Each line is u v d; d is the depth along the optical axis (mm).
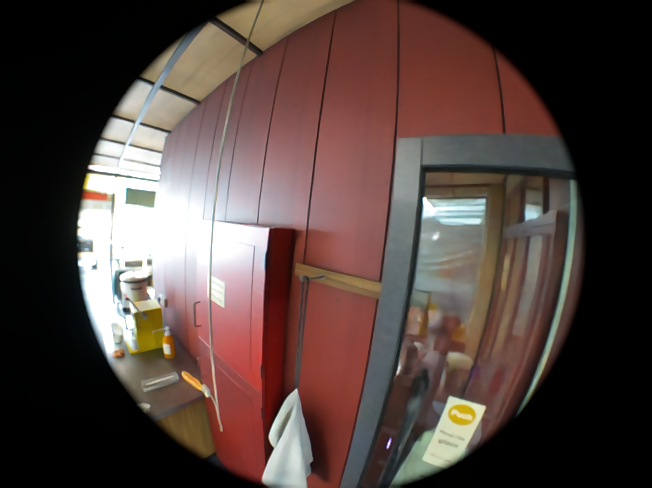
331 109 685
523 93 366
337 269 667
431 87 497
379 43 578
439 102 489
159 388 979
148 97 1110
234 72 1104
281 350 772
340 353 657
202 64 986
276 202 827
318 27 729
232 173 1023
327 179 691
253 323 706
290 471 568
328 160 690
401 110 549
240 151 989
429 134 509
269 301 693
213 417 989
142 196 3206
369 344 602
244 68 1040
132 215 6043
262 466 740
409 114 537
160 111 1431
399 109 552
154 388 955
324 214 697
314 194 721
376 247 596
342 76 660
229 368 821
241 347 753
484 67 411
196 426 1004
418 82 517
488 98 418
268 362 714
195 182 1304
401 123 551
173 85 1132
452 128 475
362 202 621
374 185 600
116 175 2835
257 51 915
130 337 1363
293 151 781
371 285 586
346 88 651
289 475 566
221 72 1088
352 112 639
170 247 1604
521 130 382
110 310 2731
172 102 1335
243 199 957
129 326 1508
